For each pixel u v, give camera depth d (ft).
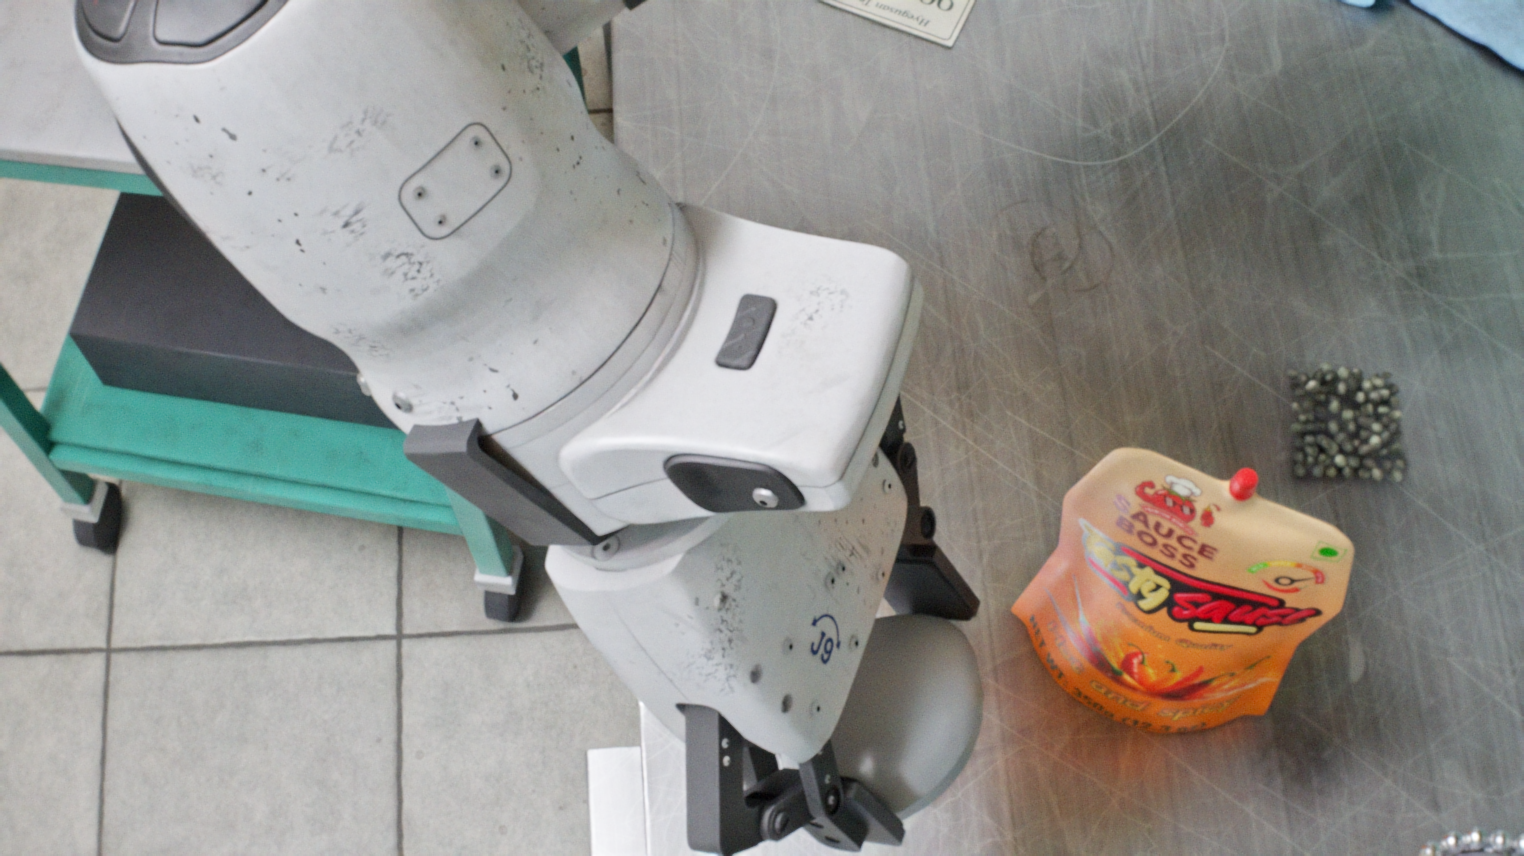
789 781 1.763
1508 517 2.593
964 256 2.803
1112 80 2.954
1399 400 2.655
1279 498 2.614
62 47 3.624
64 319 6.108
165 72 1.116
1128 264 2.795
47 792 5.347
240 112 1.125
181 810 5.327
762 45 2.991
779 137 2.907
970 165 2.879
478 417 1.340
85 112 3.544
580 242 1.305
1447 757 2.430
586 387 1.339
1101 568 2.184
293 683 5.512
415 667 5.534
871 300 1.367
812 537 1.649
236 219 1.193
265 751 5.413
